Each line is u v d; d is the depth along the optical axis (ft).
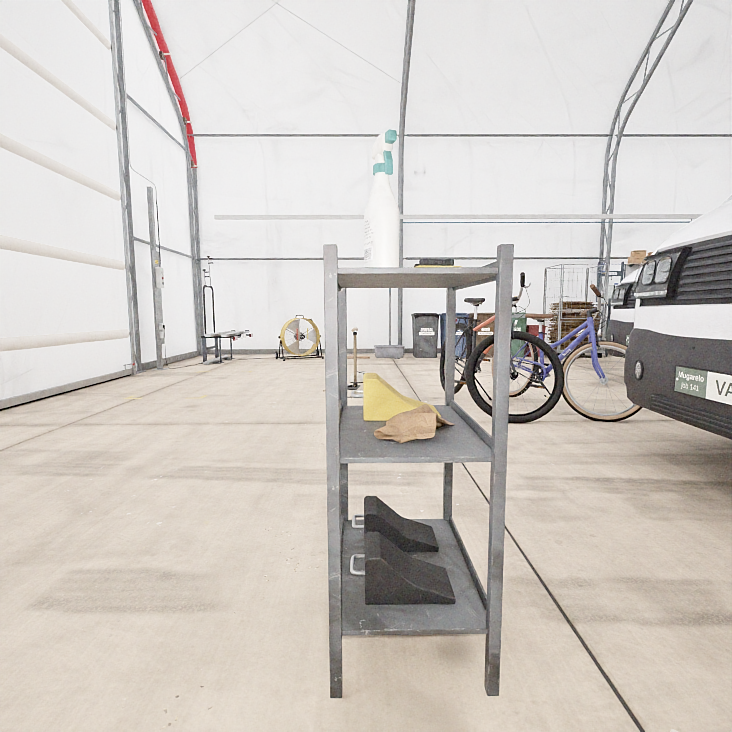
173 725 2.846
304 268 27.848
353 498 6.310
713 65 24.169
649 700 3.014
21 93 12.919
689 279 6.717
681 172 27.458
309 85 24.865
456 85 24.951
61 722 2.870
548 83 24.916
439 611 3.214
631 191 27.544
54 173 14.321
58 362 14.426
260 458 8.062
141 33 20.793
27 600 4.094
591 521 5.588
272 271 27.845
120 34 18.501
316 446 8.771
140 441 9.165
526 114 26.163
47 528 5.466
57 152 14.446
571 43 23.142
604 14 22.004
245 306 28.077
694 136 26.430
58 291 14.416
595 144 27.038
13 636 3.638
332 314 2.739
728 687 3.116
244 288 27.945
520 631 3.670
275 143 26.802
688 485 6.729
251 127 26.390
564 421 10.722
